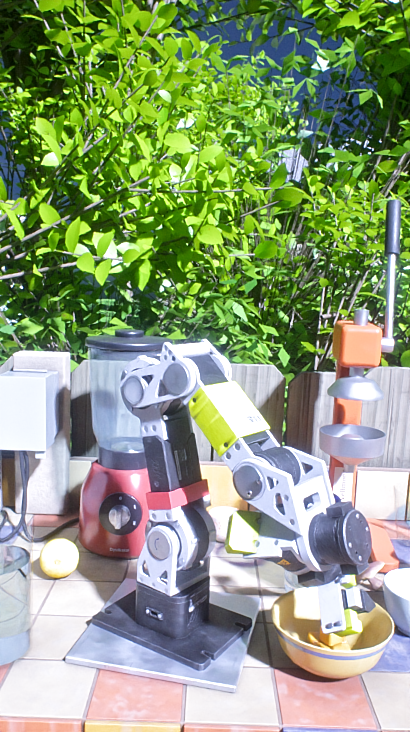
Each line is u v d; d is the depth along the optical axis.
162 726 0.668
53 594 0.929
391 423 1.267
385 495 1.258
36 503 1.226
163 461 0.777
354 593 0.737
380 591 0.976
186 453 0.804
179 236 3.037
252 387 1.258
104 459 1.056
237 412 0.728
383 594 0.874
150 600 0.806
